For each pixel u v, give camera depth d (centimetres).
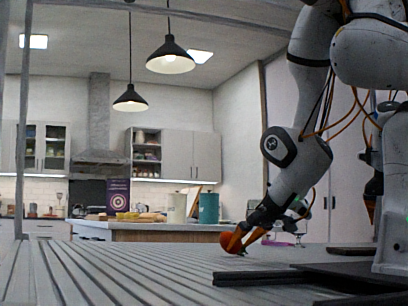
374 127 87.0
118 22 382.9
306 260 89.5
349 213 303.1
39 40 425.2
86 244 139.3
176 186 564.0
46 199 547.1
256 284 54.5
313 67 79.1
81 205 529.7
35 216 489.1
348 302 31.7
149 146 540.5
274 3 146.1
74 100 554.6
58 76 553.5
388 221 46.4
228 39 398.1
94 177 553.7
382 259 47.0
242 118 485.4
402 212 44.1
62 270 70.1
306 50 78.4
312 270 53.5
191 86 566.7
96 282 60.9
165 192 562.3
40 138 514.7
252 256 102.8
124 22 382.0
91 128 530.2
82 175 552.3
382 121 83.5
